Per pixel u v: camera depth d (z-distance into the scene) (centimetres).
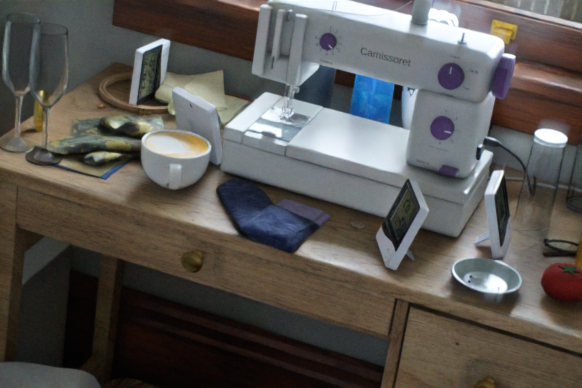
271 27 229.5
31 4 281.7
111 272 287.2
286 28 228.7
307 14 227.0
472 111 222.6
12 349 250.4
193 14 268.6
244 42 267.1
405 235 213.9
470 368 217.3
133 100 255.4
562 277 213.3
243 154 234.9
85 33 280.0
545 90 246.2
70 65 283.7
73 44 281.8
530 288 217.5
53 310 291.6
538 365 213.3
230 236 220.0
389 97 248.0
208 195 230.8
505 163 260.2
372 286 214.7
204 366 296.6
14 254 240.1
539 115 252.8
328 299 221.6
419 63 223.2
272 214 222.9
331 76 250.1
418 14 226.9
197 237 222.0
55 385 227.8
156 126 246.5
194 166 227.6
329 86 250.8
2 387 225.3
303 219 224.9
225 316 292.8
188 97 237.9
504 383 216.3
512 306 211.9
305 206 229.3
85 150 236.1
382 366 284.4
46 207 233.4
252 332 291.0
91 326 302.7
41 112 241.6
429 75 223.3
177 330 295.6
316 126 239.2
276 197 233.3
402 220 218.2
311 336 287.5
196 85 259.9
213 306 292.9
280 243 217.5
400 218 219.6
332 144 233.6
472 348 216.0
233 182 233.5
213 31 268.4
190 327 294.6
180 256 228.0
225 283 227.0
